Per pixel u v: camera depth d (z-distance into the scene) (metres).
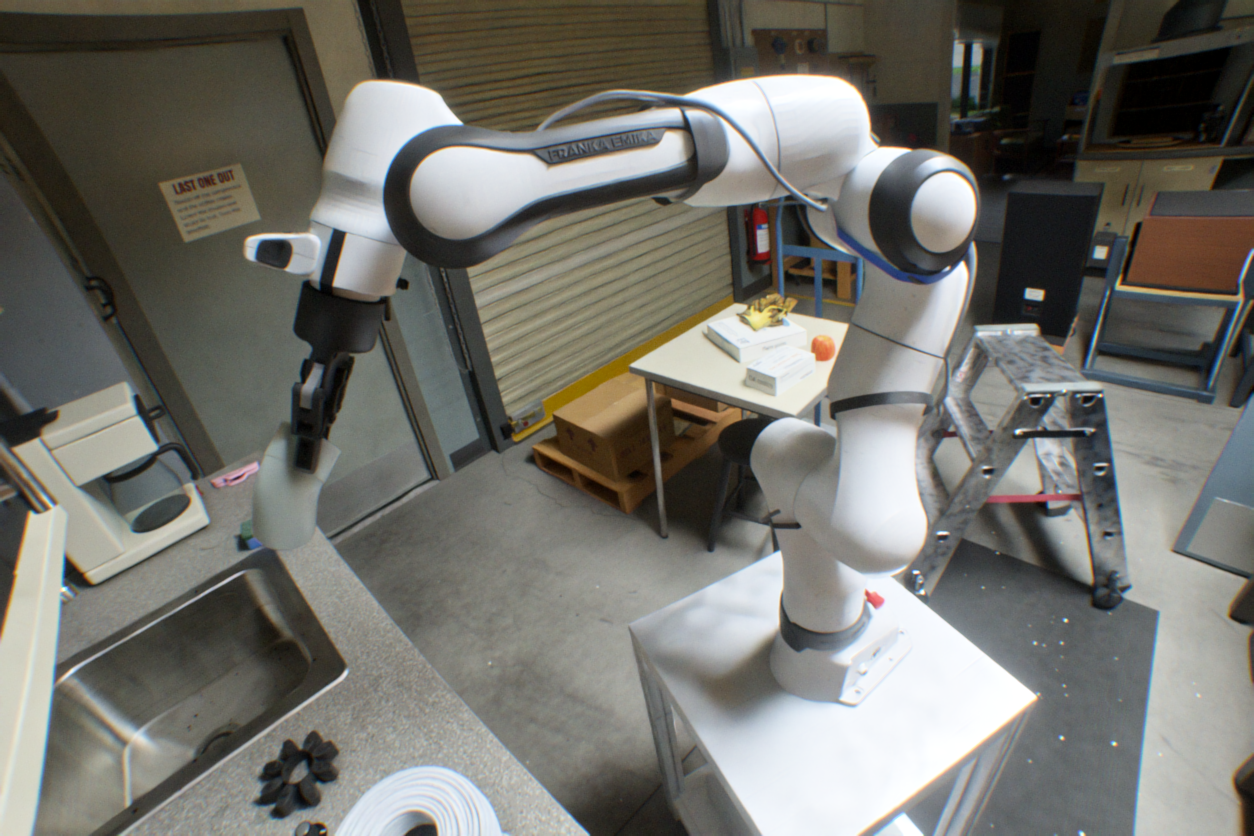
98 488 1.067
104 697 0.845
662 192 0.424
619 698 1.631
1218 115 3.027
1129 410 2.368
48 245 1.118
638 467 2.439
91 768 0.761
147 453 0.999
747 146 0.445
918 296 0.536
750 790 0.673
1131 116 3.521
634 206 3.189
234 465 1.342
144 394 1.433
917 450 1.909
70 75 1.509
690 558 2.096
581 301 3.096
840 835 0.607
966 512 1.542
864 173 0.488
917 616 0.855
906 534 0.547
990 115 6.926
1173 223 2.156
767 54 3.711
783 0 3.702
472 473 2.811
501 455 2.915
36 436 0.875
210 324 1.947
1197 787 1.154
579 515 2.412
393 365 2.490
